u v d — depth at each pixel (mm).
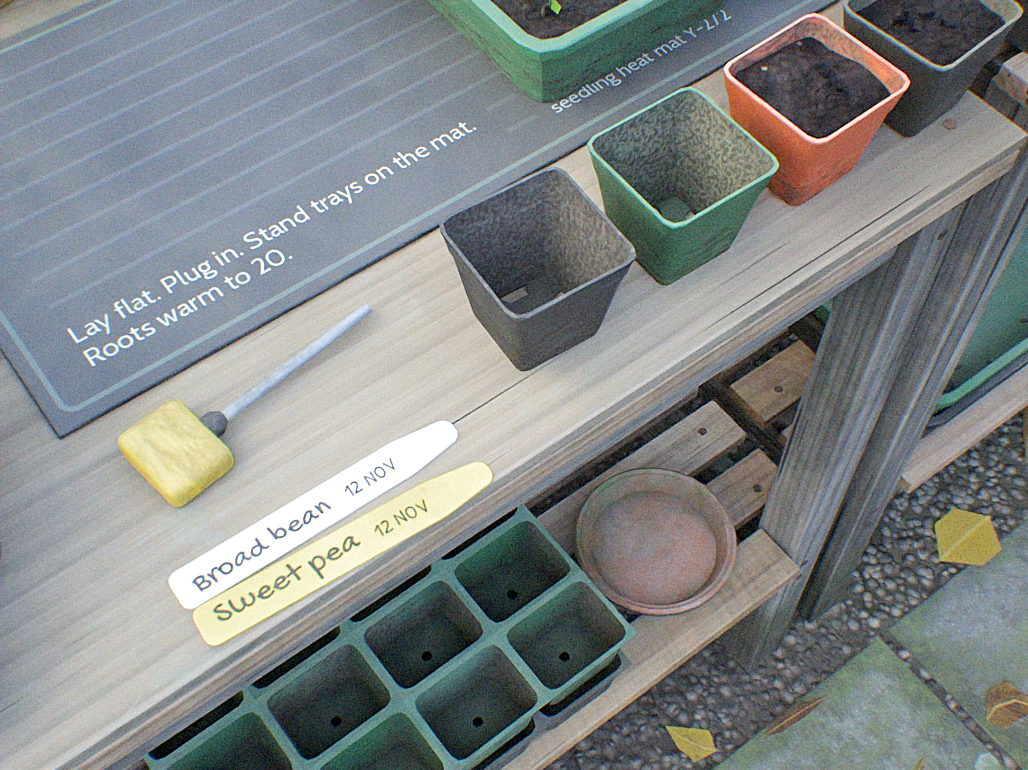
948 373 1030
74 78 760
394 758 984
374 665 977
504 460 623
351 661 1005
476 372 651
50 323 663
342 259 686
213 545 598
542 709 1056
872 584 1412
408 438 628
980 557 1424
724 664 1363
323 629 665
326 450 626
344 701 1009
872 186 718
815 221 704
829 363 930
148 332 660
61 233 696
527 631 1016
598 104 748
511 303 669
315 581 586
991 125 743
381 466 619
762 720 1330
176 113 744
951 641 1374
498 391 644
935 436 1202
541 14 727
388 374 650
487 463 622
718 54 770
